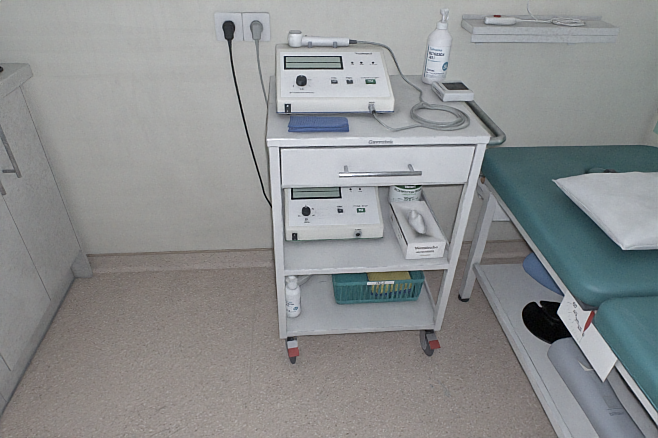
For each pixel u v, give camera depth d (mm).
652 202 1093
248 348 1573
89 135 1542
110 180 1647
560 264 1061
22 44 1361
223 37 1389
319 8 1374
